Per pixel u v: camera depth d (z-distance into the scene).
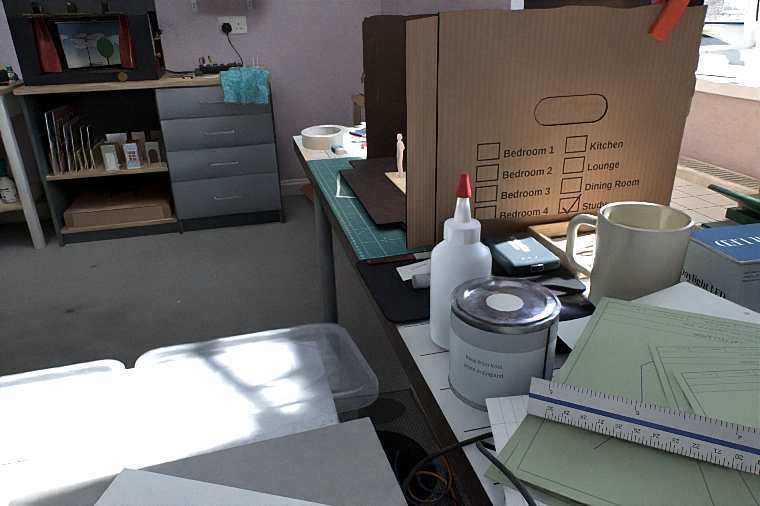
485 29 0.608
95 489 0.349
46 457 0.378
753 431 0.294
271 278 2.323
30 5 2.265
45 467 0.370
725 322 0.417
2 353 1.848
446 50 0.606
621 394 0.365
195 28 2.921
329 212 0.895
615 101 0.678
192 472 0.360
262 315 2.039
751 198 0.652
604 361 0.397
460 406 0.424
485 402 0.414
